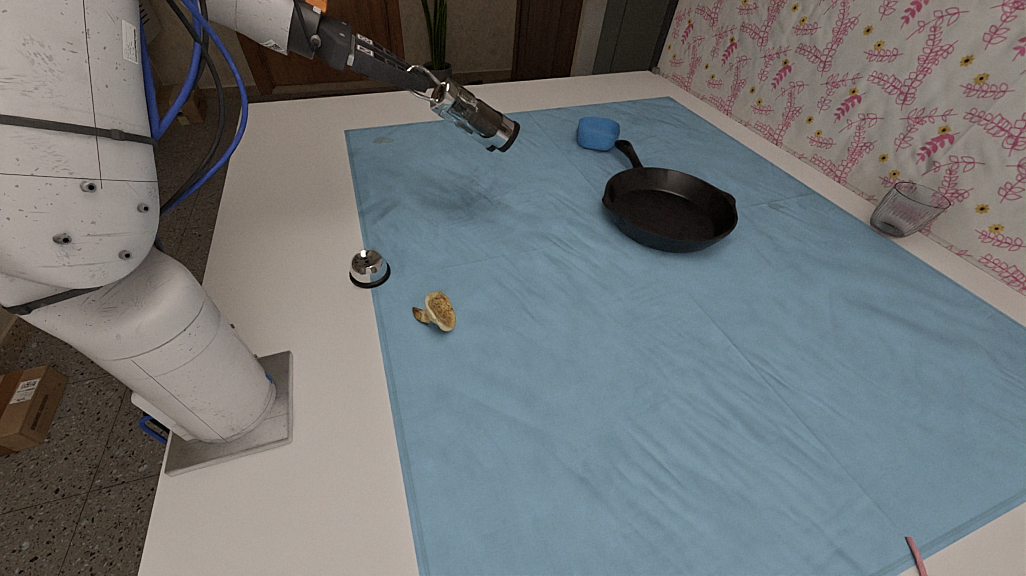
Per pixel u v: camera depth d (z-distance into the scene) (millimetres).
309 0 439
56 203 213
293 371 503
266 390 441
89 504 1068
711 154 949
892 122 774
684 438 464
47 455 1148
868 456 459
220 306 570
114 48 223
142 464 1143
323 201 754
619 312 594
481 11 2940
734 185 857
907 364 551
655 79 1288
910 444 471
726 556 385
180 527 383
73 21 204
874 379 532
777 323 592
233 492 405
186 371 337
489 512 402
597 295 616
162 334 304
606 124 963
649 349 550
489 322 570
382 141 924
